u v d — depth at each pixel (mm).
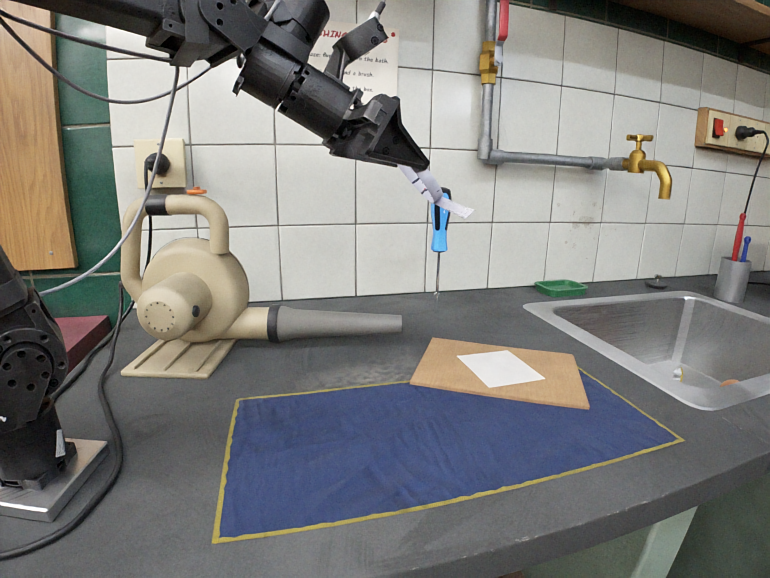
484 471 345
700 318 855
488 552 266
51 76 585
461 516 297
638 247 997
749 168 1036
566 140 866
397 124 377
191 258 527
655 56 865
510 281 926
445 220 698
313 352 580
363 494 318
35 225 640
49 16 558
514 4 761
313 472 340
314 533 279
